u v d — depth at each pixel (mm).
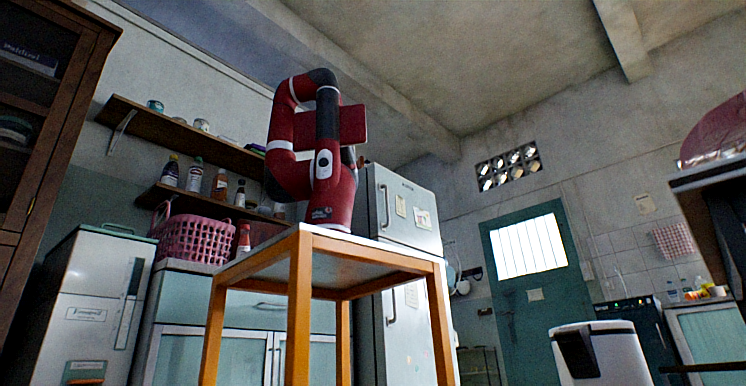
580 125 4225
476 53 3900
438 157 5405
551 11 3500
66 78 1128
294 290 751
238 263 989
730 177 669
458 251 4728
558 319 3770
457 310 4492
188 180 1659
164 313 1100
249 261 938
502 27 3629
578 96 4344
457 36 3694
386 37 3658
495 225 4516
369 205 1833
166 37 2006
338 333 1273
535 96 4548
